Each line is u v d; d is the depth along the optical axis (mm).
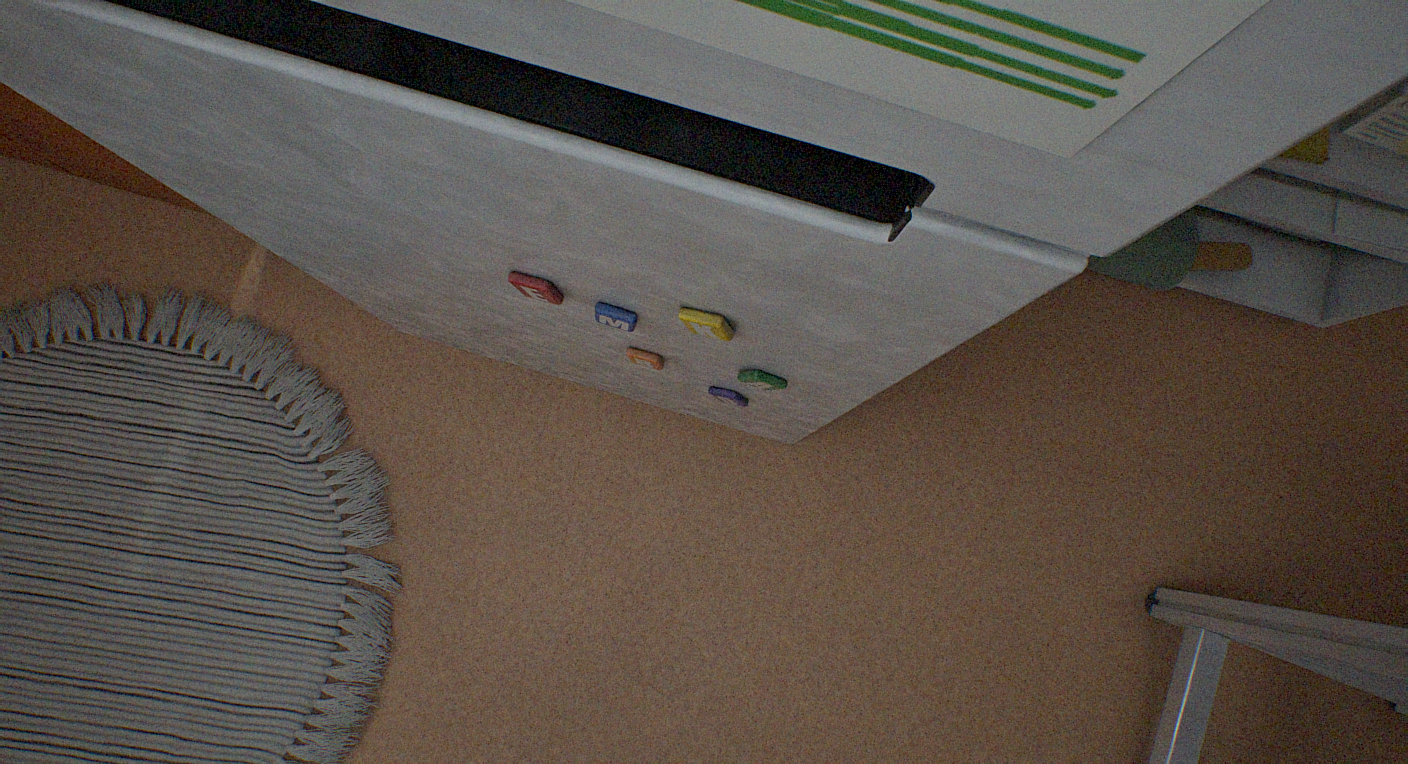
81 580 1118
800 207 323
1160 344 1217
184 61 347
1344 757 1135
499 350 998
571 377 1058
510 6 231
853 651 1138
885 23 191
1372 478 1196
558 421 1175
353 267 722
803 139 258
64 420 1150
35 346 1170
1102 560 1167
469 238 503
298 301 1191
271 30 348
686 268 433
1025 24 178
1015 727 1129
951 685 1135
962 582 1156
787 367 607
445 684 1116
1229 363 1216
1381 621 1165
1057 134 215
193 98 392
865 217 326
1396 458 1201
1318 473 1195
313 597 1123
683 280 457
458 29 253
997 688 1136
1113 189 235
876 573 1155
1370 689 1013
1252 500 1186
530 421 1174
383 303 888
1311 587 1169
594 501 1159
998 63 193
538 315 692
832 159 347
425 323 950
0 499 1132
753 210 328
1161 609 1113
